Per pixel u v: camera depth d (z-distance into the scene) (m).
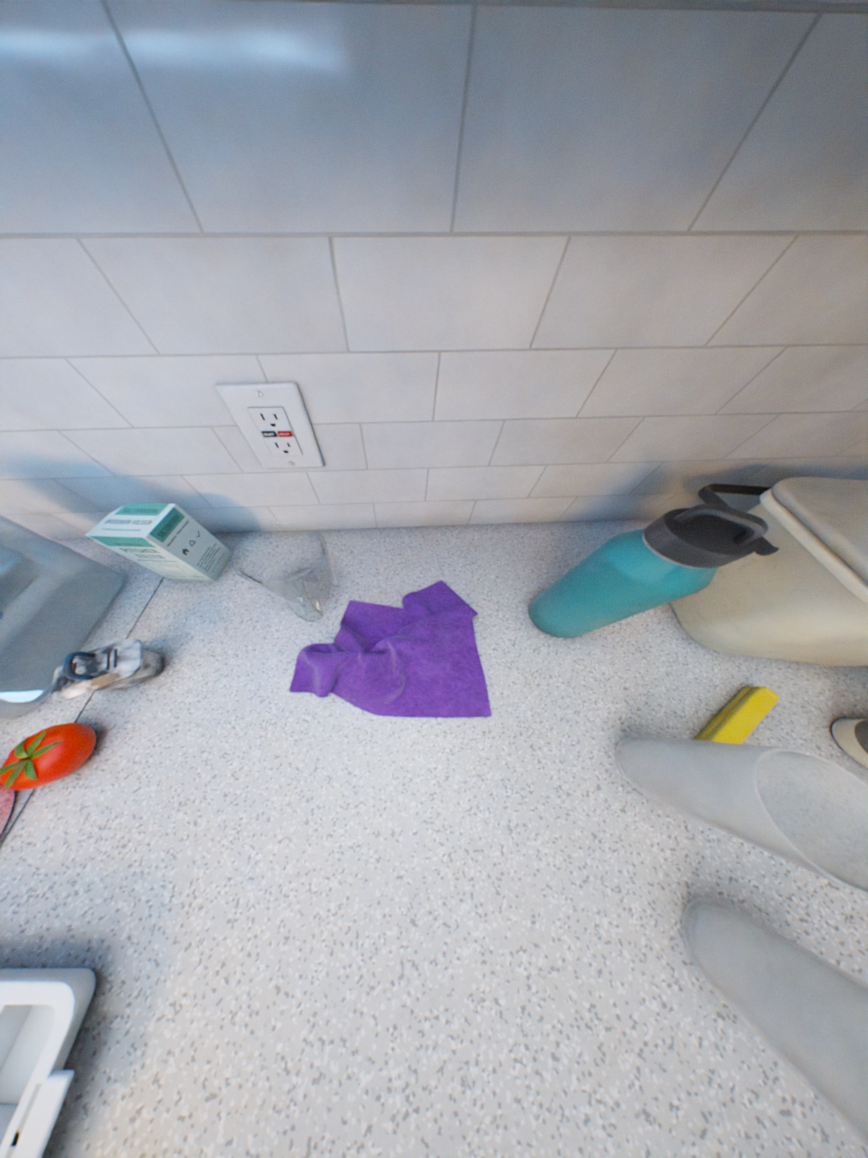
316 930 0.209
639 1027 0.183
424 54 0.133
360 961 0.200
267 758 0.278
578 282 0.210
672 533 0.187
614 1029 0.183
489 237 0.187
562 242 0.191
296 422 0.297
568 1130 0.163
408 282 0.205
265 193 0.167
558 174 0.166
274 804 0.255
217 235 0.181
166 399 0.274
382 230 0.182
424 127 0.150
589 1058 0.177
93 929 0.210
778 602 0.265
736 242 0.195
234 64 0.133
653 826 0.245
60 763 0.250
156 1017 0.186
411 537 0.477
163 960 0.201
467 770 0.271
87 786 0.264
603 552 0.238
